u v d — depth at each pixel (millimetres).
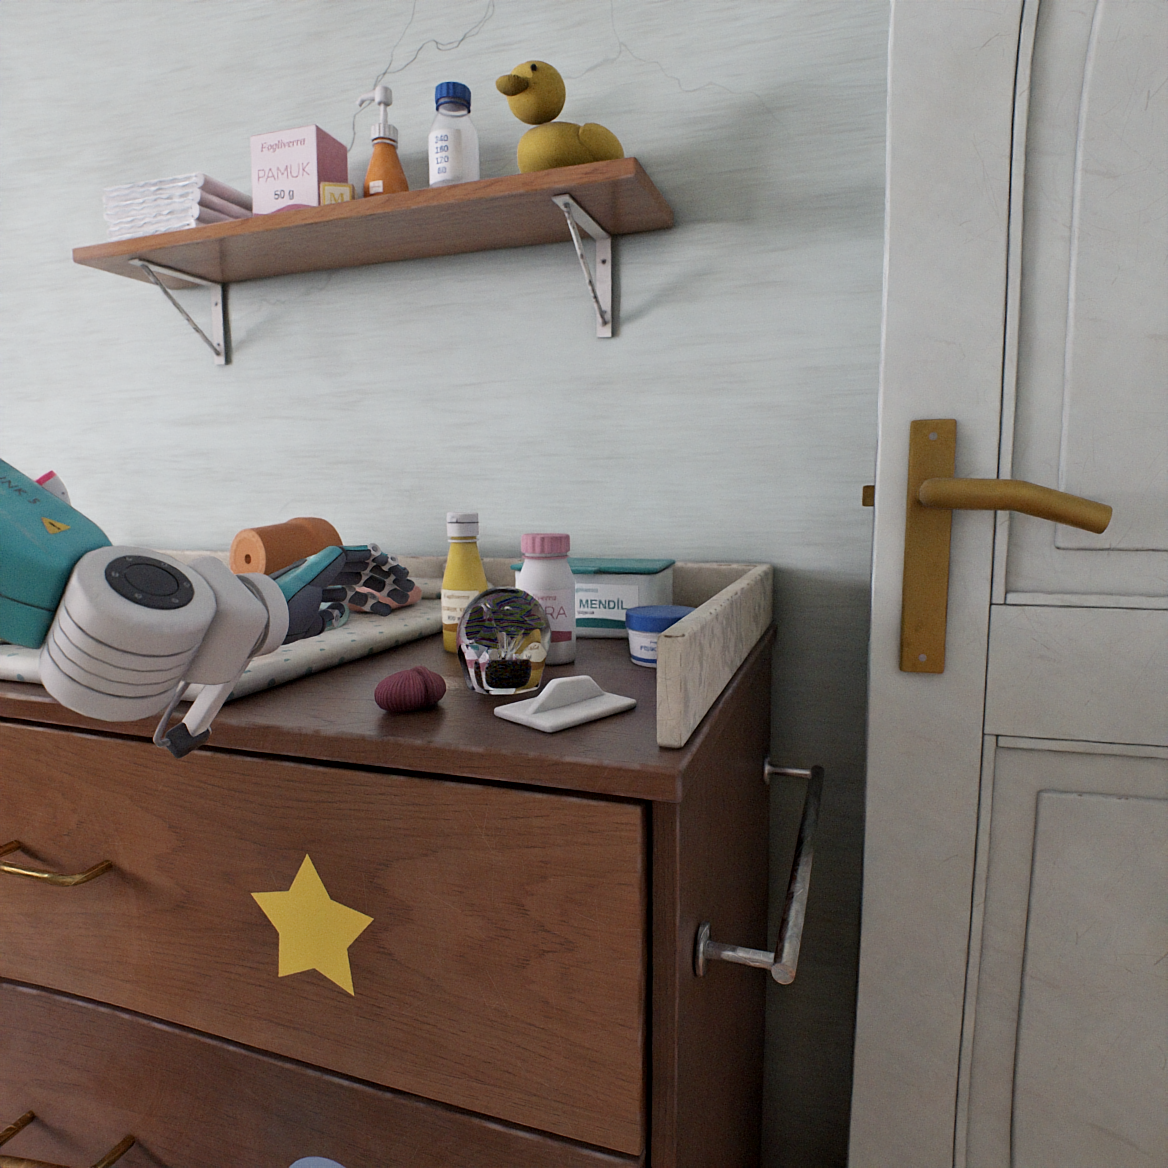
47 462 1342
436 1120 552
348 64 1063
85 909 648
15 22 1237
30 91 1250
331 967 565
